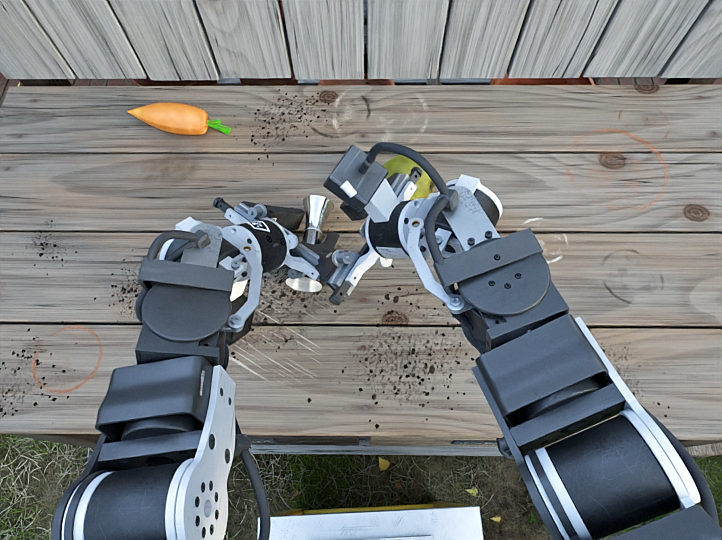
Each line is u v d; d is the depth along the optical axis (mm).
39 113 732
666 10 631
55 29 667
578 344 311
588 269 614
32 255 634
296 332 586
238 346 580
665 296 598
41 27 668
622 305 594
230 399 359
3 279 621
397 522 795
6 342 587
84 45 691
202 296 375
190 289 377
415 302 600
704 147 688
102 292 611
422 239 419
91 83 1829
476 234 370
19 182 681
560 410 314
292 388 559
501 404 313
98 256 632
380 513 801
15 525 1221
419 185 606
